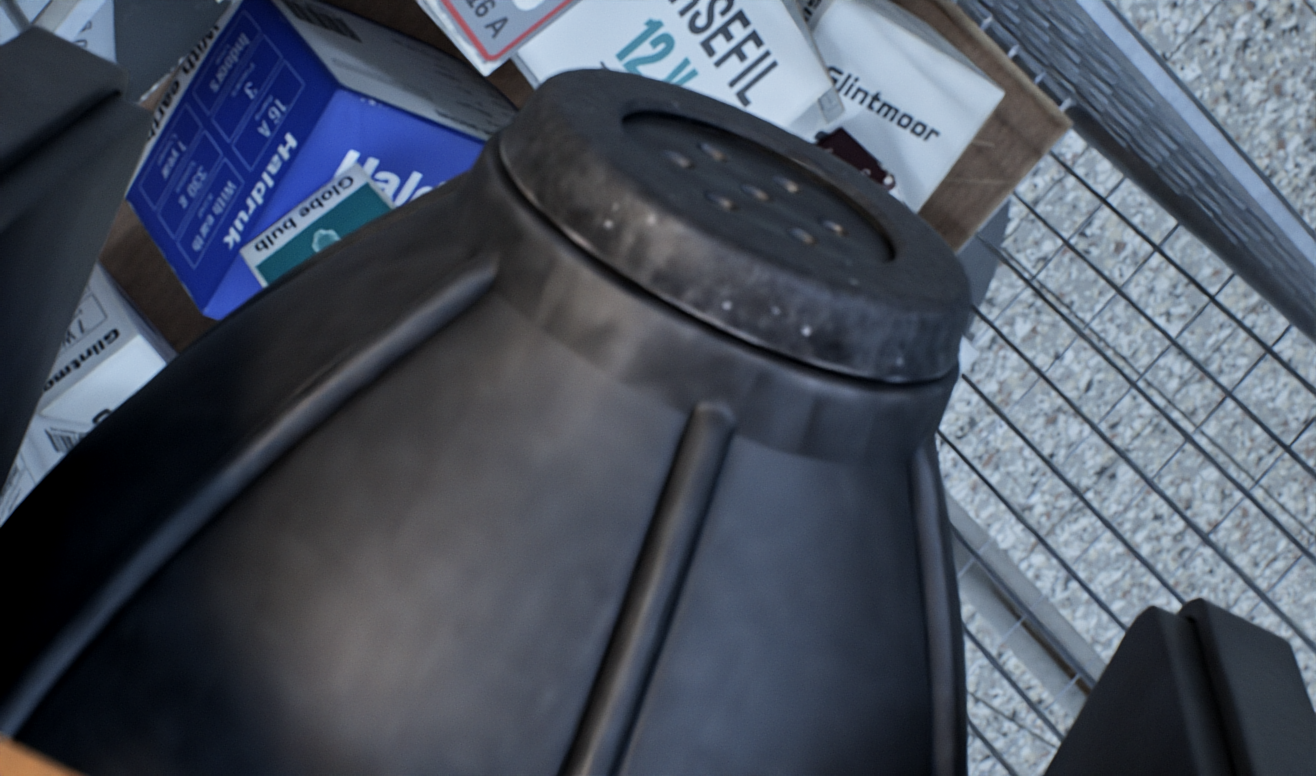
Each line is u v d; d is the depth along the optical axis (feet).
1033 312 6.901
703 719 0.372
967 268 6.578
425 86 3.184
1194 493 7.714
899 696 0.395
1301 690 0.411
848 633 0.386
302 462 0.381
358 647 0.368
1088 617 7.796
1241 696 0.395
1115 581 7.762
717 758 0.372
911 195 3.671
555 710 0.366
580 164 0.382
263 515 0.379
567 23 2.840
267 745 0.367
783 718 0.378
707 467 0.374
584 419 0.375
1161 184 3.909
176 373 0.417
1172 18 6.543
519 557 0.369
